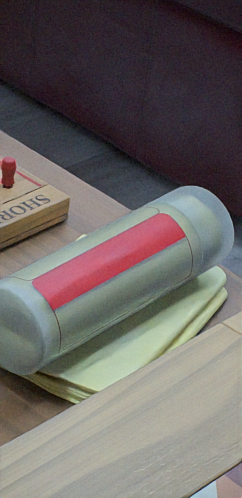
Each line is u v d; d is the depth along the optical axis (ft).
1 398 2.882
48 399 2.895
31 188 3.425
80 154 8.641
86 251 2.914
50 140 8.745
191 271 3.082
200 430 2.619
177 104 7.981
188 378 2.743
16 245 3.347
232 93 7.616
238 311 3.218
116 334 3.014
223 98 7.683
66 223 3.448
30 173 3.484
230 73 7.591
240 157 7.747
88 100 8.480
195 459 2.552
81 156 8.622
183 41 7.806
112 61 8.221
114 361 2.937
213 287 3.197
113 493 2.458
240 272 7.759
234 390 2.727
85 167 8.519
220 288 3.216
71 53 8.428
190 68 7.825
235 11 7.406
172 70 7.933
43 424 2.588
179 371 2.758
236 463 2.558
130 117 8.279
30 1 8.558
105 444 2.560
